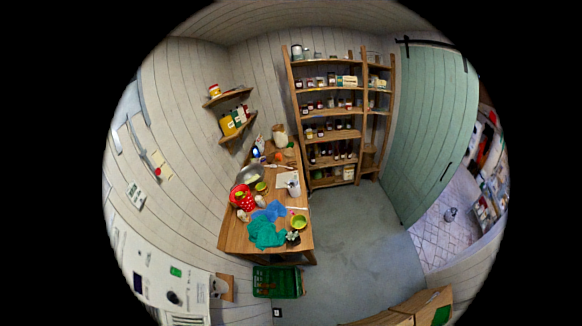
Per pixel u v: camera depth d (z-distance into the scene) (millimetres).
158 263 109
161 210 276
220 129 813
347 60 721
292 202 847
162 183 301
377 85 936
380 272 1020
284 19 387
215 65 561
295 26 560
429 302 277
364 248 1273
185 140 454
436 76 318
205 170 634
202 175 602
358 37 655
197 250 431
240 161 1139
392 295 773
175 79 238
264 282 968
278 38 683
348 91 1237
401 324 260
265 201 885
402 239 1210
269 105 1295
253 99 1203
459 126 338
